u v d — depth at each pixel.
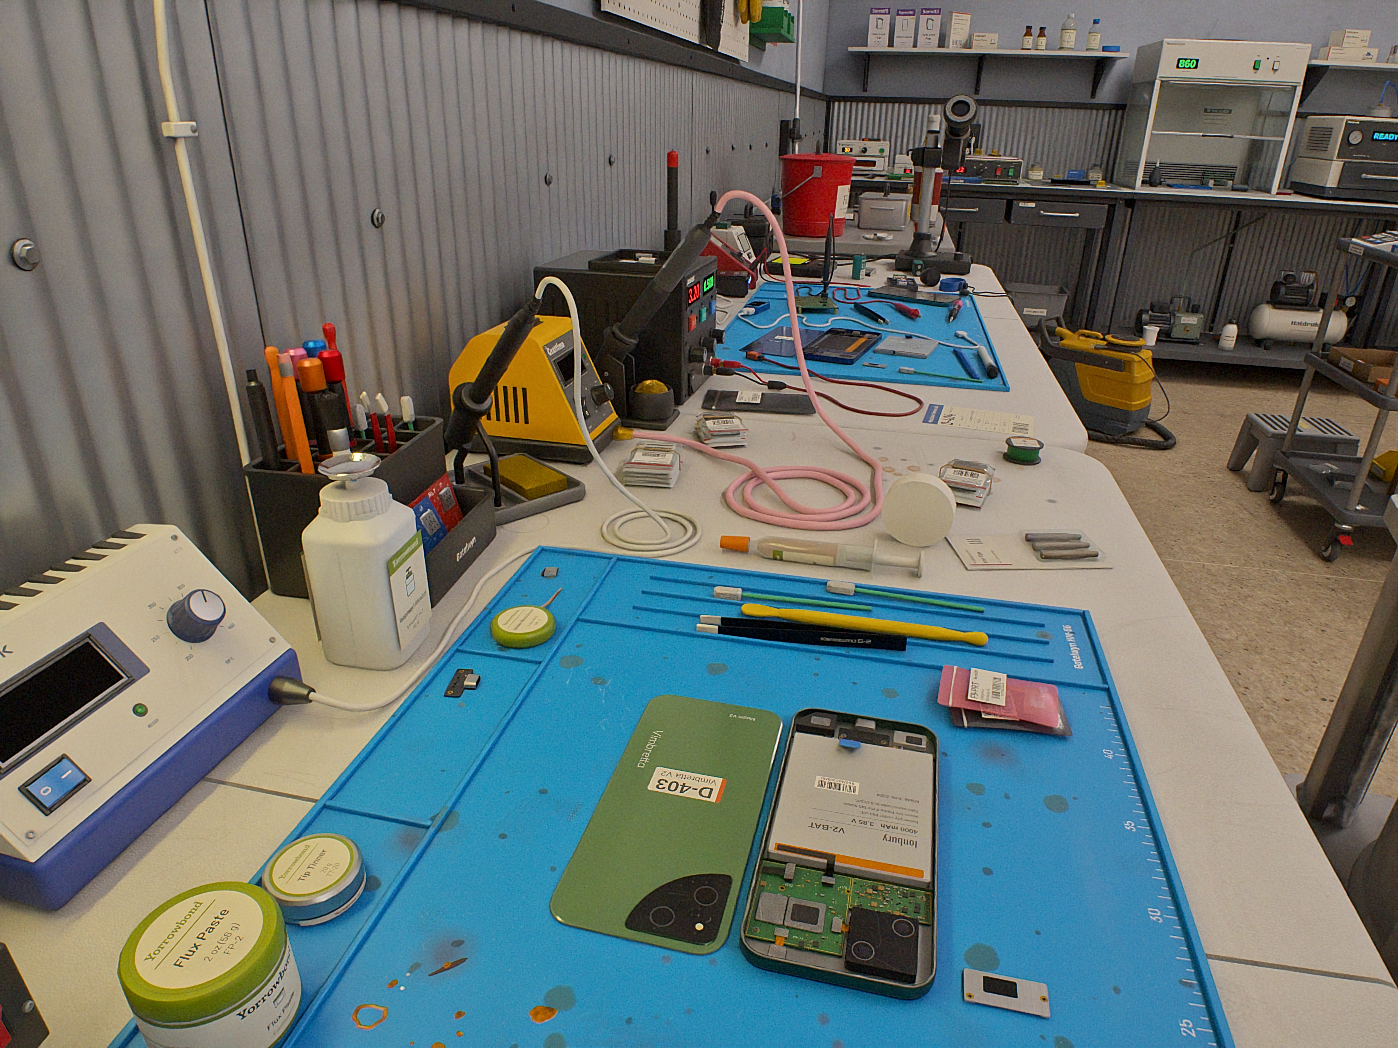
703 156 1.846
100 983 0.307
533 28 0.915
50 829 0.329
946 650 0.512
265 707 0.435
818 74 4.300
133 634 0.394
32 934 0.324
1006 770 0.418
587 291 0.901
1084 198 4.022
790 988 0.311
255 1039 0.276
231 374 0.539
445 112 0.790
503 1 0.840
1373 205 3.747
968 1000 0.305
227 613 0.436
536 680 0.477
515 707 0.453
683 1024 0.297
